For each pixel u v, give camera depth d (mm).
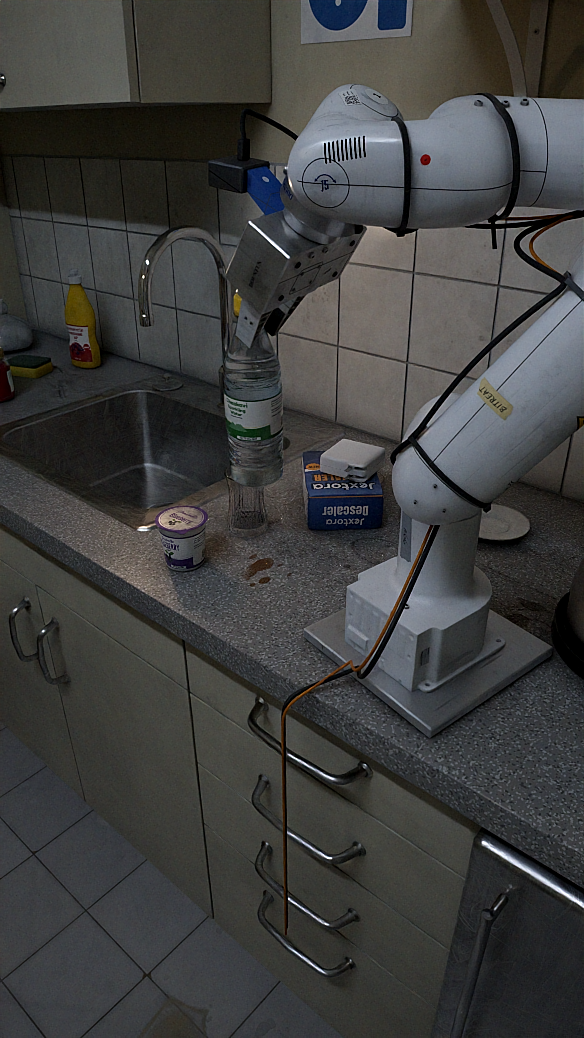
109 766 1352
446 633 708
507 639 805
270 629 847
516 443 531
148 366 1711
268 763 948
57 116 1607
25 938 1424
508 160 505
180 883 1343
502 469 547
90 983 1347
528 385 509
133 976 1360
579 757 674
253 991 1336
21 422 1407
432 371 1201
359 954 986
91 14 1003
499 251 1045
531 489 1150
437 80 1014
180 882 1341
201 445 1501
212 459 1491
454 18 964
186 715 1054
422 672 730
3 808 1701
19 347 1814
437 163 503
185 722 1065
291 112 1197
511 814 623
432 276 1137
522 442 530
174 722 1090
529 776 655
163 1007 1310
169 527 920
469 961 676
